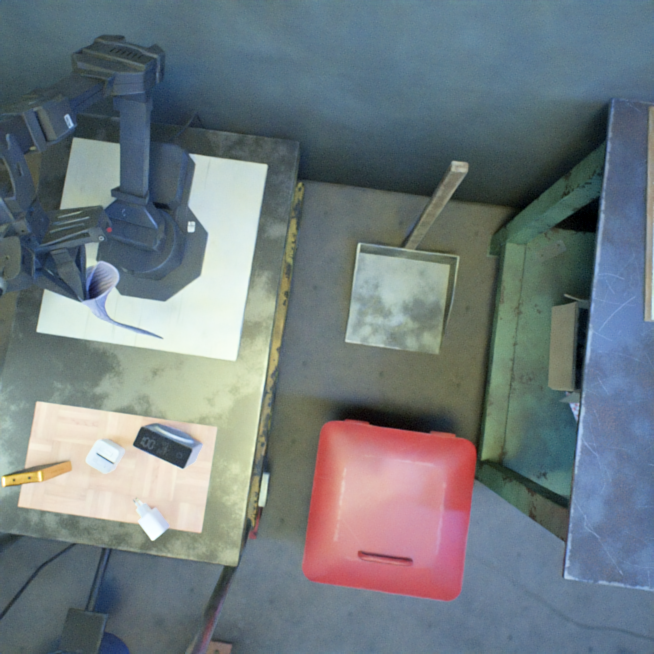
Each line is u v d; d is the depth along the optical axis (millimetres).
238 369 1215
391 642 1663
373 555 1277
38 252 707
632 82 1016
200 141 1258
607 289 921
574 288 1565
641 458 898
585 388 908
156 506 1191
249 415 1207
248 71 1164
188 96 1314
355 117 1303
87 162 1246
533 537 1685
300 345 1738
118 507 1192
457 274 1752
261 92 1246
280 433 1717
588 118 1162
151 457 1200
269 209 1244
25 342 1224
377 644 1663
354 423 1321
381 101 1212
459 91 1128
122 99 946
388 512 1285
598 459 899
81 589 1683
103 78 795
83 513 1192
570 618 1665
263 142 1256
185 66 1179
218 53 1111
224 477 1196
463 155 1428
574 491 895
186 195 1229
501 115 1200
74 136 1261
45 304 1221
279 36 1026
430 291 1746
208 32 1044
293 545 1689
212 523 1189
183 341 1211
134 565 1688
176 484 1195
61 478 1198
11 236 626
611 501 893
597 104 1104
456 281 1751
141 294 1211
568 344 1431
